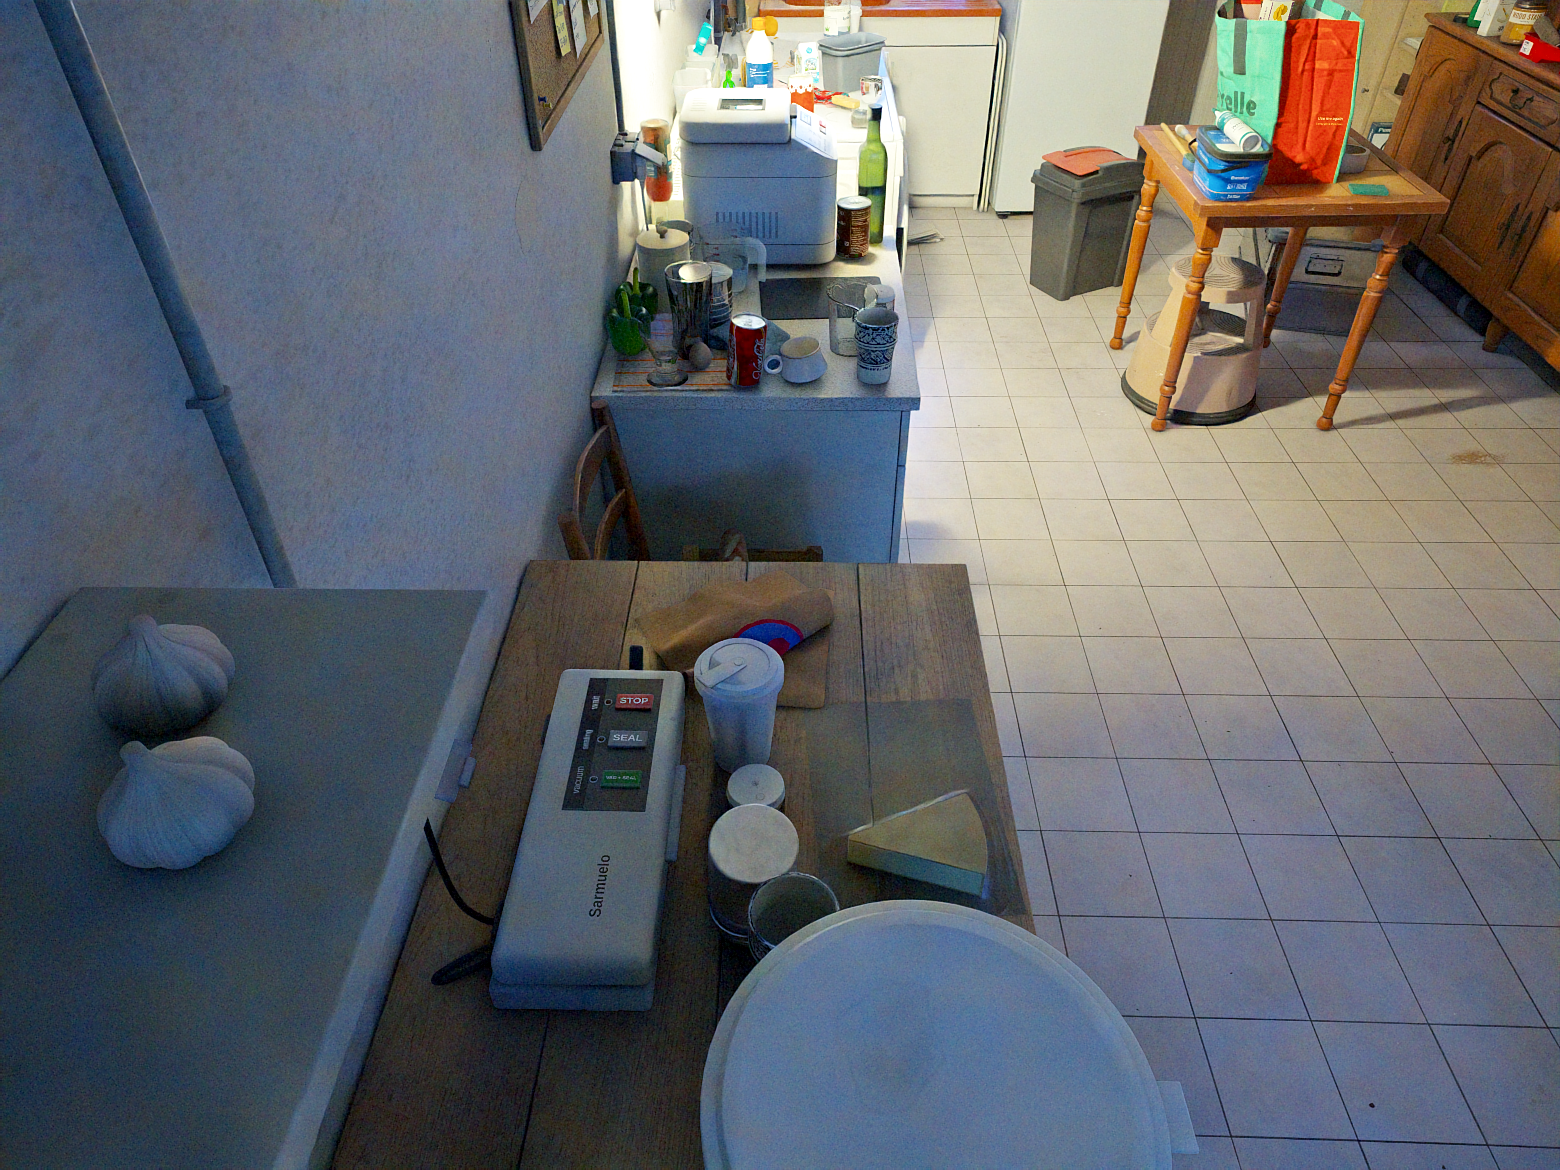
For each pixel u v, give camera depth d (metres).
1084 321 4.082
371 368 0.954
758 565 1.479
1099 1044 0.670
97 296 0.587
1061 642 2.687
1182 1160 1.738
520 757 1.210
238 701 0.498
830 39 3.416
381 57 0.976
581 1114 0.905
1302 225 3.032
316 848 0.434
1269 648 2.669
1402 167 3.152
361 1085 0.926
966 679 1.305
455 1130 0.896
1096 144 4.658
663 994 0.988
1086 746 2.419
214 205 0.701
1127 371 3.641
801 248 2.317
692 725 1.247
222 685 0.484
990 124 4.719
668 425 1.964
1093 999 0.695
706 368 1.995
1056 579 2.881
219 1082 0.362
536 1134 0.893
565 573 1.467
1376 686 2.566
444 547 1.152
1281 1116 1.792
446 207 1.153
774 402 1.930
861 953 0.718
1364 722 2.475
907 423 1.954
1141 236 3.622
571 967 0.925
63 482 0.560
